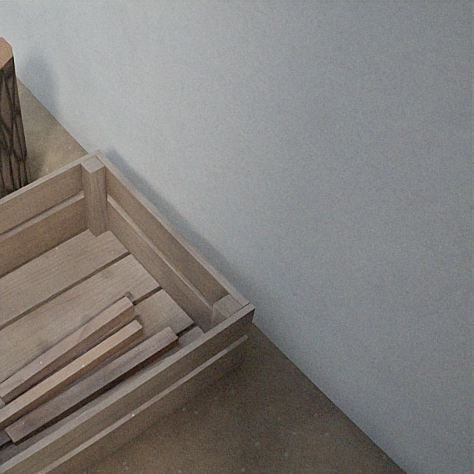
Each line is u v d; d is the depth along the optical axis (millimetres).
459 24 394
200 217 797
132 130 830
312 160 583
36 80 1019
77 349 753
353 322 650
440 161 466
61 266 839
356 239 586
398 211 527
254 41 564
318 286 669
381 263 574
